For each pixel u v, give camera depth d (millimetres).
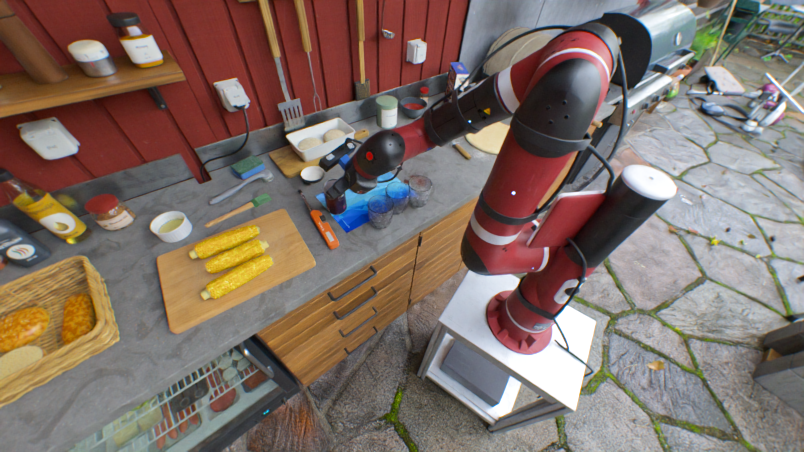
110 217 855
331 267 837
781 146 3257
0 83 623
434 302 1754
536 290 756
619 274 1976
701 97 3995
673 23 1804
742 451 1364
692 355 1641
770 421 1454
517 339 879
